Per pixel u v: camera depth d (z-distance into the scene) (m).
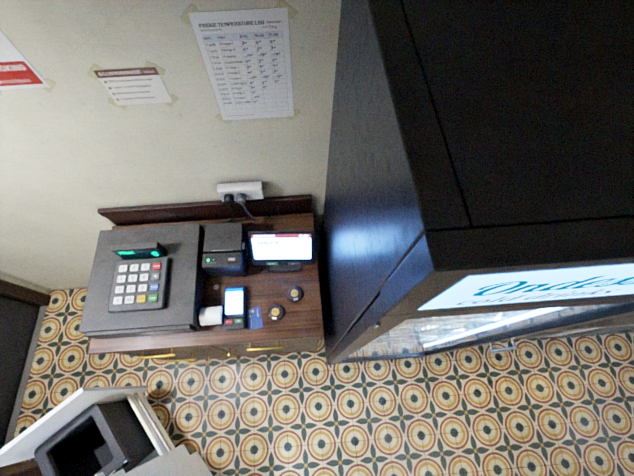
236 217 1.449
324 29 0.712
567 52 0.379
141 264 1.197
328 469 1.812
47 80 0.774
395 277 0.387
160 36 0.700
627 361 2.030
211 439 1.876
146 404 1.787
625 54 0.377
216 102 0.872
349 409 1.933
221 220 1.422
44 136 0.938
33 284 2.105
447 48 0.383
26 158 1.017
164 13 0.658
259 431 1.890
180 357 1.734
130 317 1.142
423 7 0.416
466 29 0.397
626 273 0.327
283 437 1.877
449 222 0.289
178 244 1.256
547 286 0.356
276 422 1.909
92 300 1.168
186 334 1.224
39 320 2.164
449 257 0.275
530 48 0.382
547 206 0.295
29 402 1.963
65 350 2.085
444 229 0.290
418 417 1.913
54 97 0.820
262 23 0.689
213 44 0.723
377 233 0.460
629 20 0.402
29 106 0.840
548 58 0.375
